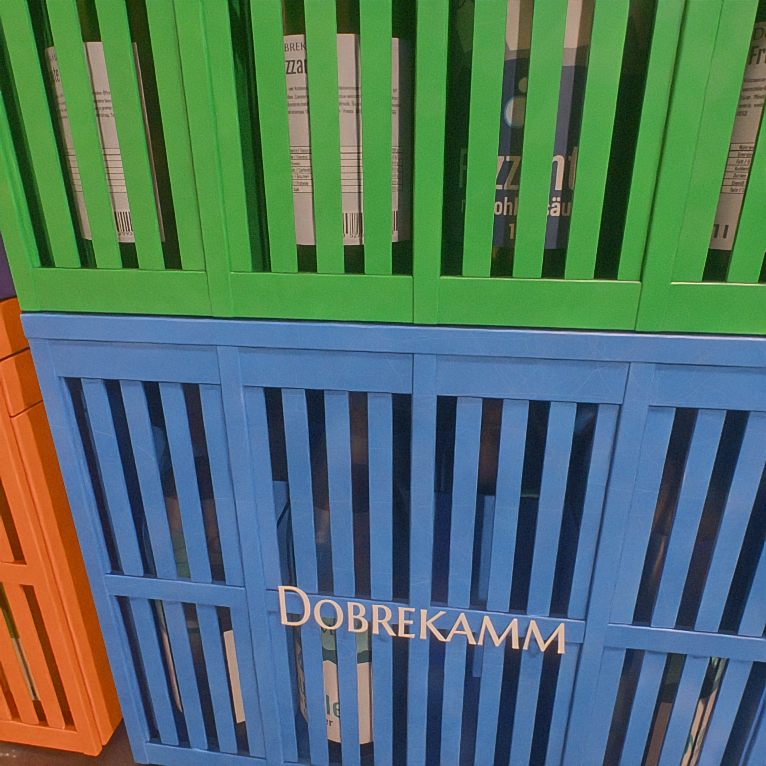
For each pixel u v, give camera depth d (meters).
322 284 0.249
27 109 0.240
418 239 0.235
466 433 0.268
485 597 0.424
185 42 0.220
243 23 0.270
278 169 0.235
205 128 0.230
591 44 0.203
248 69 0.278
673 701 0.312
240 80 0.269
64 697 0.418
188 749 0.383
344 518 0.296
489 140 0.220
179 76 0.227
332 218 0.239
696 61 0.199
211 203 0.242
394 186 0.253
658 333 0.237
